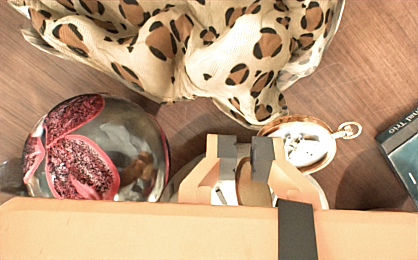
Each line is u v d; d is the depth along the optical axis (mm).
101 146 168
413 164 281
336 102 260
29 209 130
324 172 283
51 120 176
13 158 238
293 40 196
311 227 126
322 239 125
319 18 197
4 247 119
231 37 168
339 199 295
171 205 134
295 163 202
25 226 125
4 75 217
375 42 247
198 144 256
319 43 213
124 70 184
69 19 165
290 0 197
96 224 127
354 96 261
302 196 147
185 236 124
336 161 280
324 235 126
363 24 241
